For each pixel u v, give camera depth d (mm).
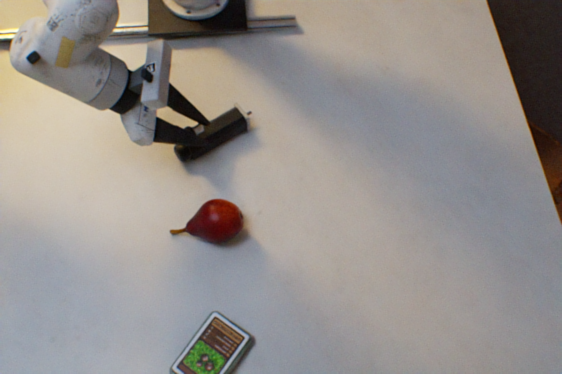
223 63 1113
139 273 925
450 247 962
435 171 1025
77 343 874
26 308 895
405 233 971
